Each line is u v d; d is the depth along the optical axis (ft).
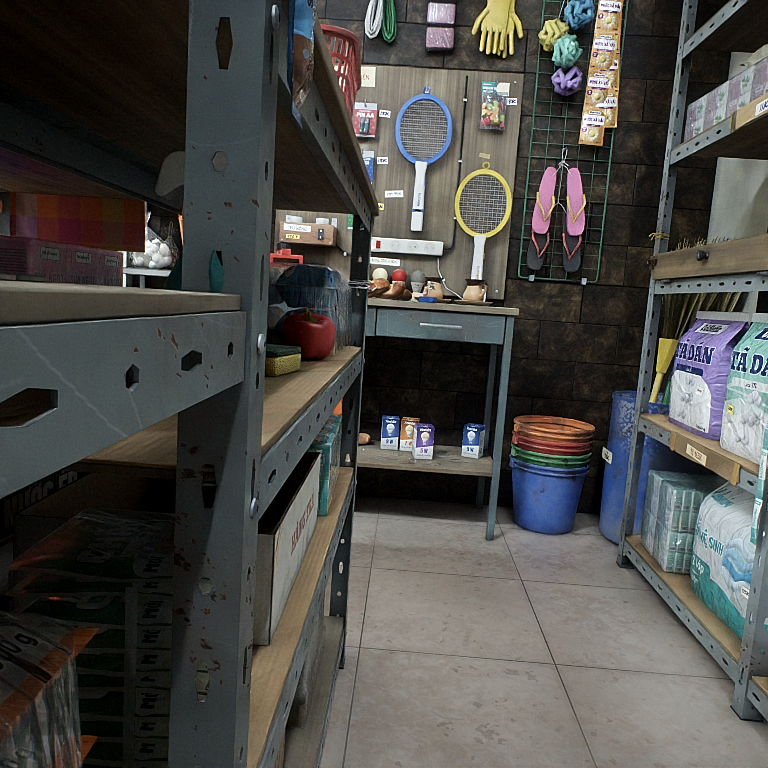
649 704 4.444
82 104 2.076
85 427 0.596
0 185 4.146
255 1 1.103
